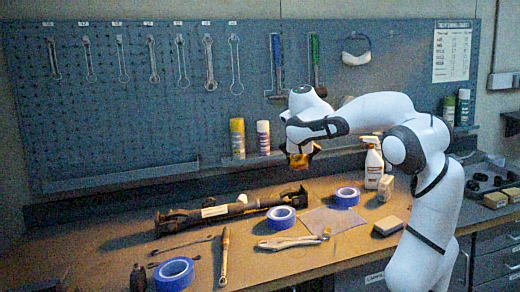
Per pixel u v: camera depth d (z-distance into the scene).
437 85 2.071
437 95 2.084
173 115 1.546
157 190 1.585
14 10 1.299
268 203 1.512
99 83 1.418
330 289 1.257
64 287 0.990
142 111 1.496
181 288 1.083
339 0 1.775
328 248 1.282
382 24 1.859
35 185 1.398
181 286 1.082
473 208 1.552
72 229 1.418
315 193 1.703
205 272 1.163
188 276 1.099
